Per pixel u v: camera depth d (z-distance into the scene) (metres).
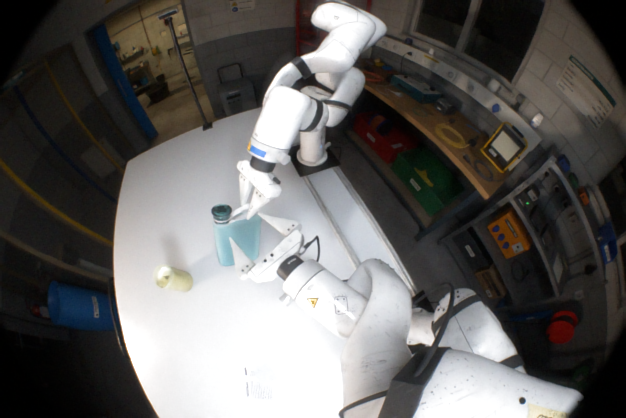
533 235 0.623
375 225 0.627
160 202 0.671
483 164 0.843
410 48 1.072
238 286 0.530
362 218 0.661
